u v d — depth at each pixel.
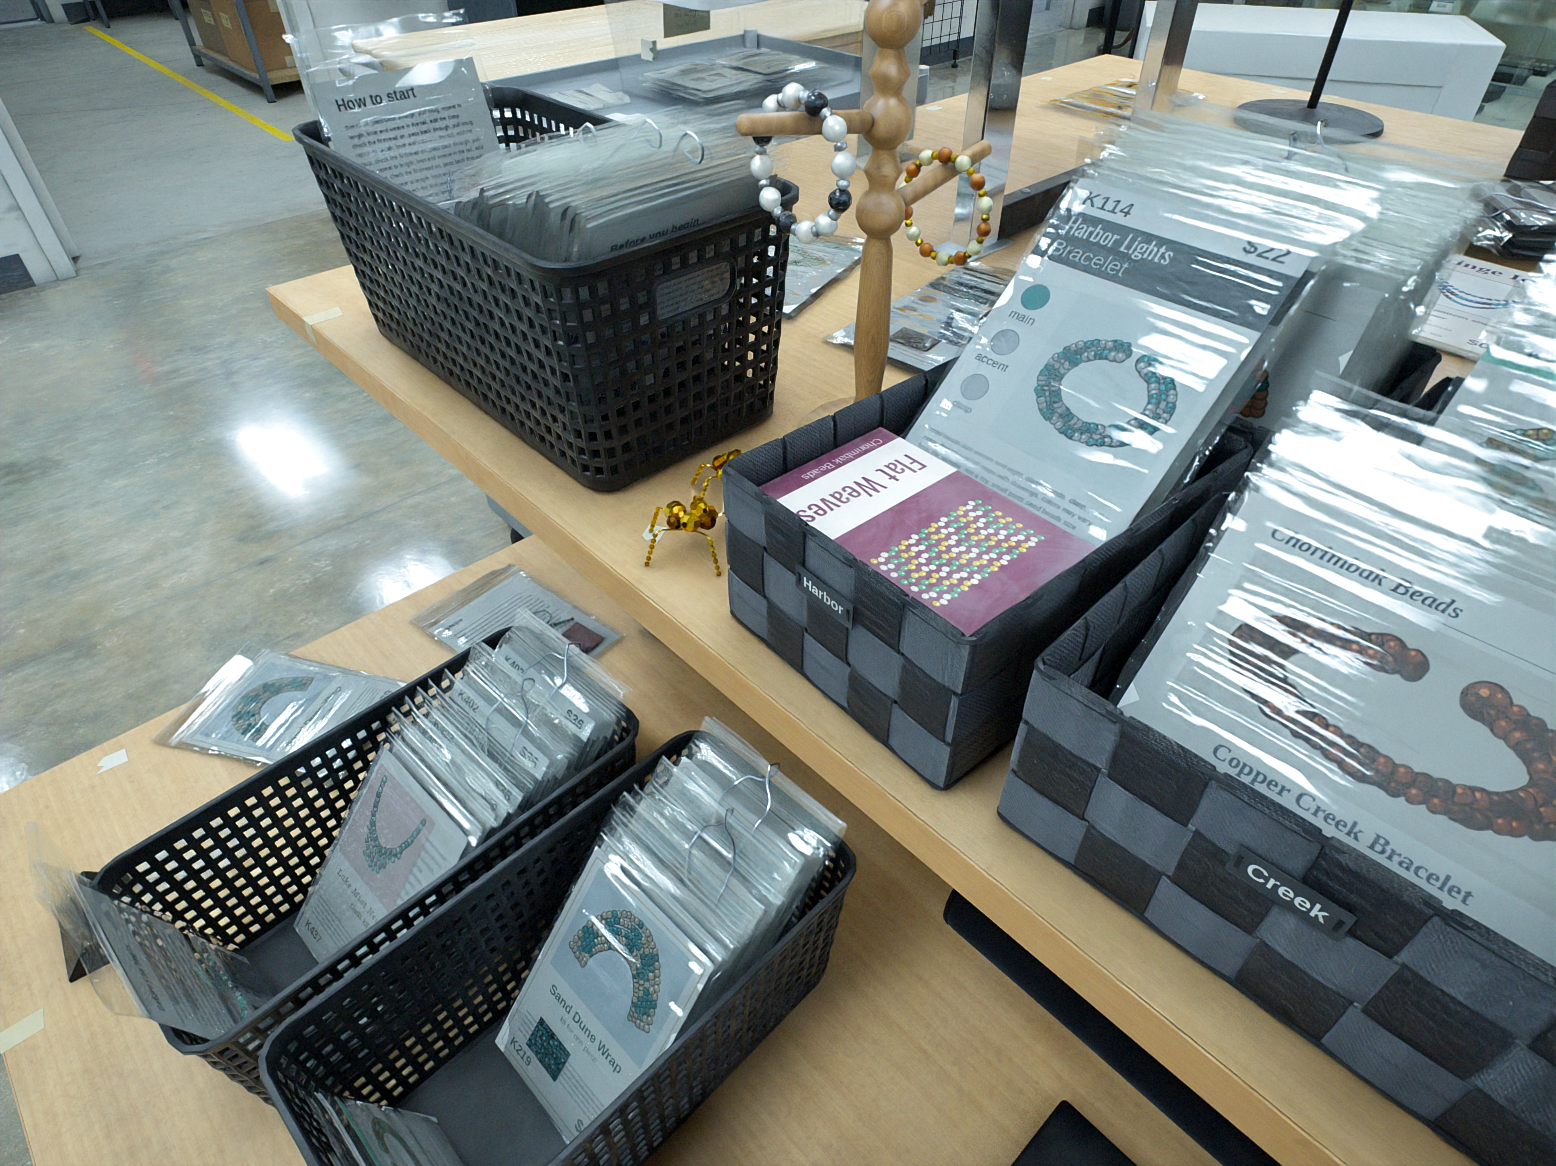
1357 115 1.157
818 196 0.964
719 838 0.647
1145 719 0.368
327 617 1.745
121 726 1.543
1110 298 0.442
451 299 0.567
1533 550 0.338
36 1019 0.686
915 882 0.772
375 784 0.709
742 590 0.452
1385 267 0.437
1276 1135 0.306
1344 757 0.332
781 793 0.652
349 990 0.559
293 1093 0.537
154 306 2.781
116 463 2.140
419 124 0.681
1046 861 0.370
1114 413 0.424
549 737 0.684
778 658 0.455
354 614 1.751
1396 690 0.329
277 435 2.231
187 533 1.940
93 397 2.369
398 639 0.990
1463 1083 0.277
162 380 2.437
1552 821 0.300
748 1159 0.616
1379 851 0.321
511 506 0.580
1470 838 0.310
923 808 0.389
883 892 0.765
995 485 0.443
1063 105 1.204
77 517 1.982
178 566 1.858
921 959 0.721
